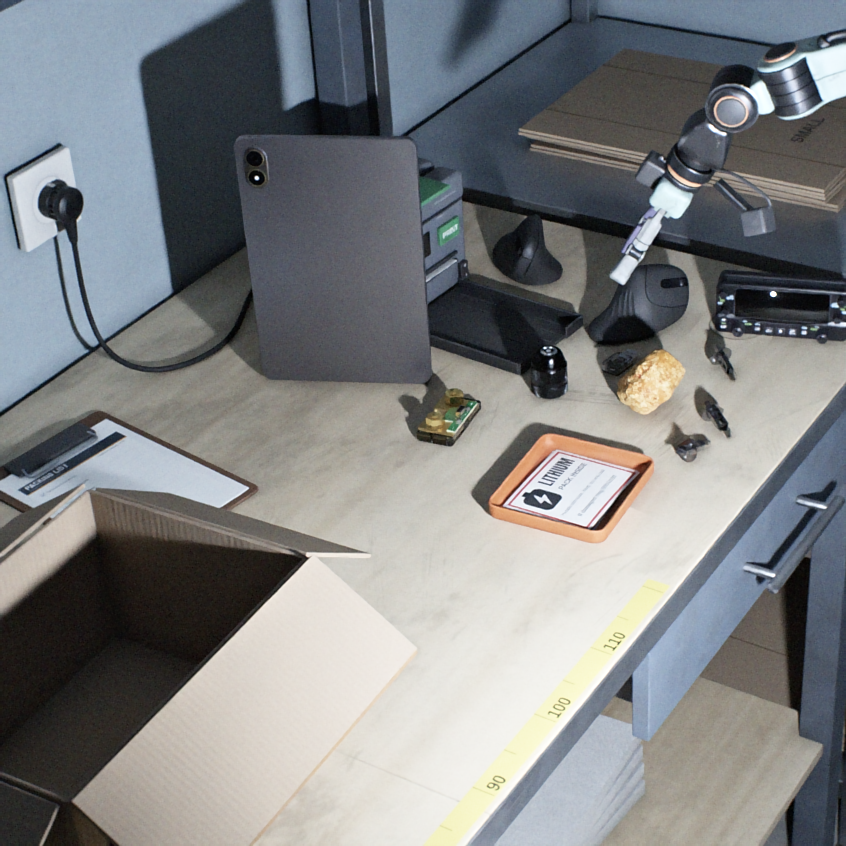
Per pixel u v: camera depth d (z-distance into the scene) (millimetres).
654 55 2609
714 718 2430
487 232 2253
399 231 1877
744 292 1996
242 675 1370
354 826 1443
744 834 2258
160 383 2006
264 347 1976
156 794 1283
